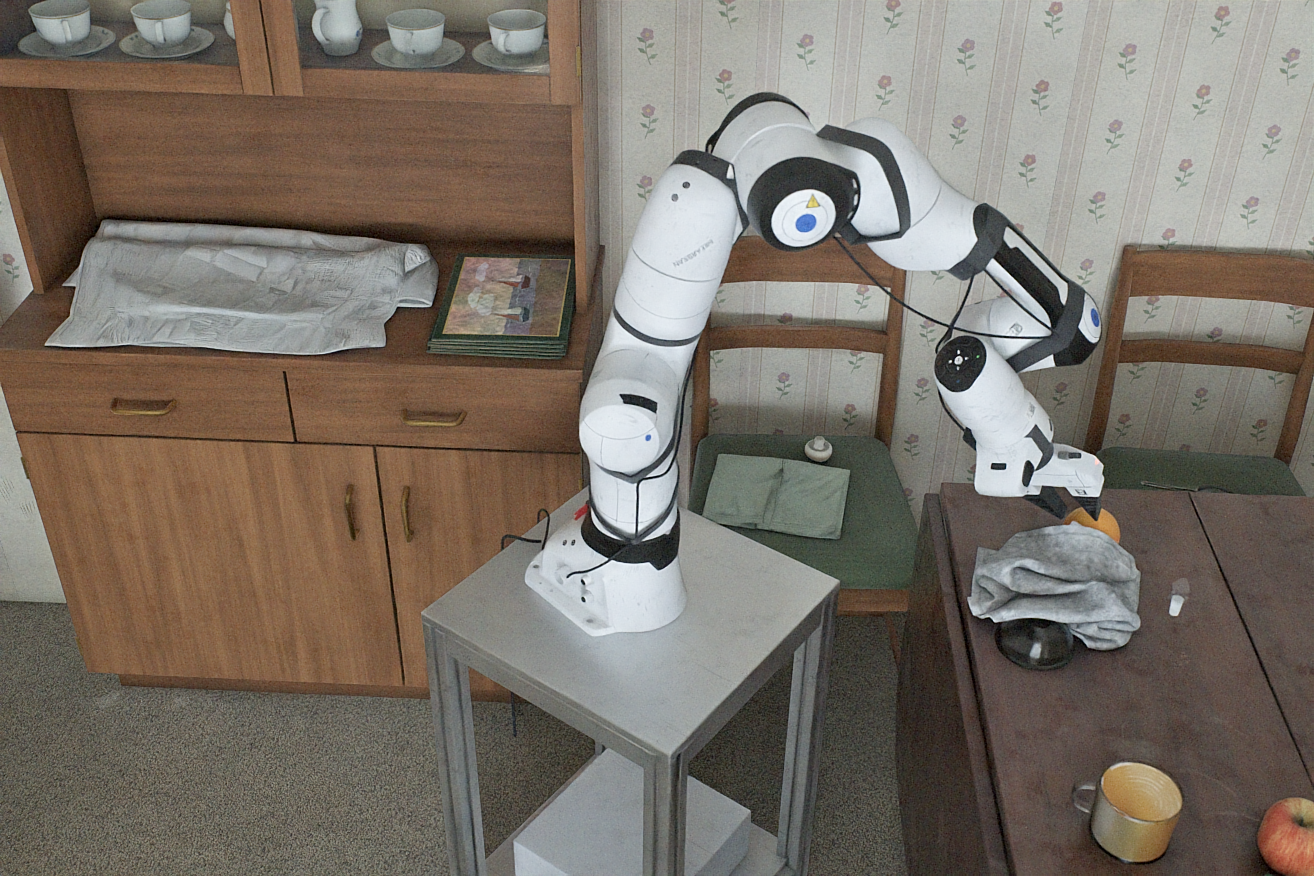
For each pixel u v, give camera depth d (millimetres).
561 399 2236
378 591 2485
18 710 2664
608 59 2373
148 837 2426
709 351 2593
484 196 2494
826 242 2507
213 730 2630
